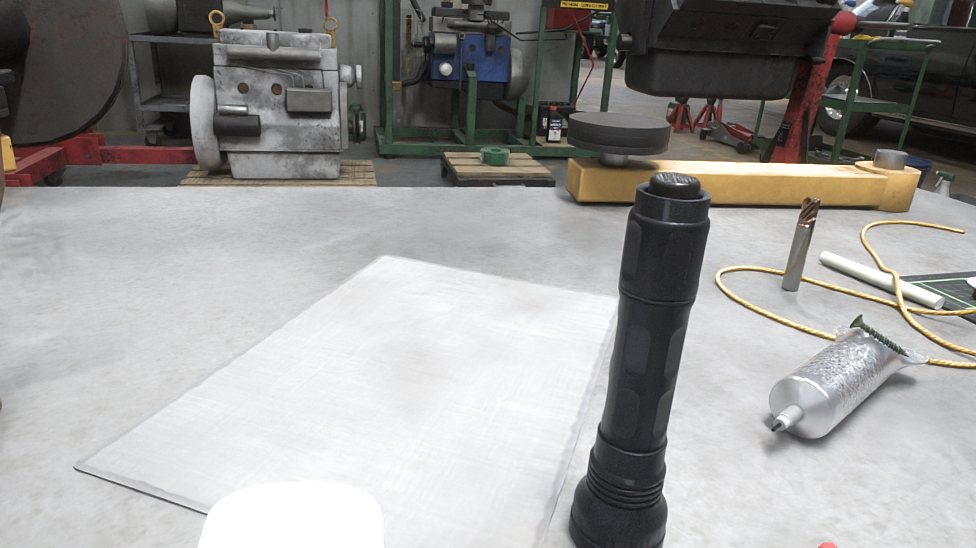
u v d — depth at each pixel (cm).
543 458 28.7
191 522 24.2
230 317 40.0
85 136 301.5
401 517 24.9
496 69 405.7
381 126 442.0
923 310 46.3
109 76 76.9
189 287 43.8
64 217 55.7
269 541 17.9
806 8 186.5
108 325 38.2
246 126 254.1
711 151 479.2
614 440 22.3
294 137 266.7
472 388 33.8
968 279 53.1
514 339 39.2
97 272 45.3
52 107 76.9
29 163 262.3
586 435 30.8
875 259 57.3
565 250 55.3
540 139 428.1
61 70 75.6
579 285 48.1
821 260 55.3
